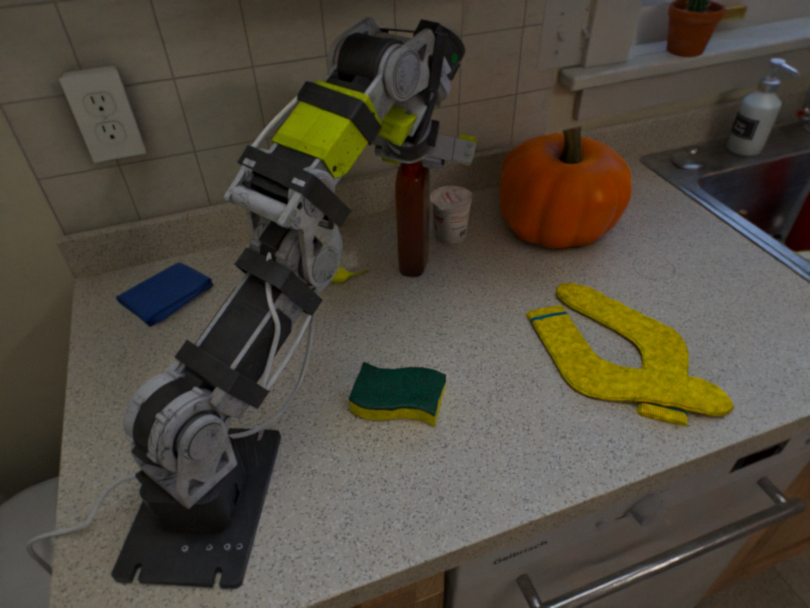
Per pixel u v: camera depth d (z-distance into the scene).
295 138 0.539
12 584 0.869
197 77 0.812
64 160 0.819
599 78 0.998
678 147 1.199
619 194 0.879
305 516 0.616
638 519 0.733
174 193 0.905
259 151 0.535
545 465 0.655
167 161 0.870
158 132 0.840
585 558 0.818
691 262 0.919
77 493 0.642
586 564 0.836
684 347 0.773
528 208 0.890
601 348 0.786
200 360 0.553
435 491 0.634
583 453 0.666
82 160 0.828
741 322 0.817
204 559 0.575
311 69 0.859
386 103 0.567
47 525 0.934
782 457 0.829
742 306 0.841
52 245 0.894
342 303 0.865
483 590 0.756
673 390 0.709
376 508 0.621
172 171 0.883
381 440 0.685
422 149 0.703
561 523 0.639
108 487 0.604
